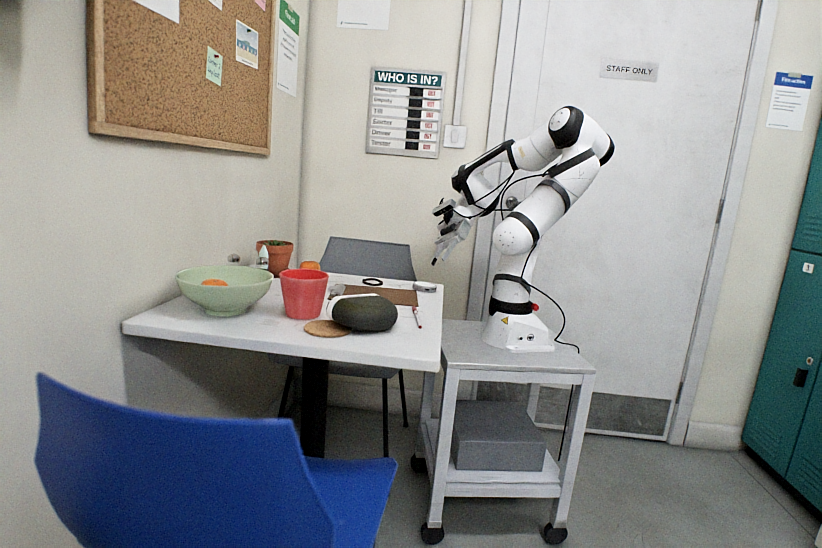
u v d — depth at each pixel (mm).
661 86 1768
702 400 2001
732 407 1995
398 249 1856
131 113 862
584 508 1581
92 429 518
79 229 779
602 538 1445
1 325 646
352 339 933
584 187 1249
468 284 1989
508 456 1385
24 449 703
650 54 1749
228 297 945
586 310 1969
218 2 1121
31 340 701
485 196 1535
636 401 2029
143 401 1011
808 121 1741
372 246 1883
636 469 1834
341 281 1406
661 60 1750
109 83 796
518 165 1447
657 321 1951
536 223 1277
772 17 1669
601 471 1804
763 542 1464
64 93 713
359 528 793
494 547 1377
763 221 1831
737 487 1756
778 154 1775
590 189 1869
